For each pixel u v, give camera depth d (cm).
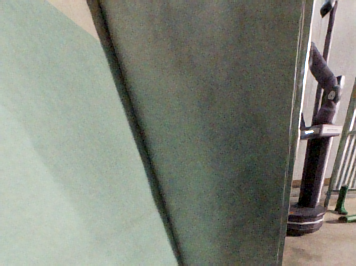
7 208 19.4
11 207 19.8
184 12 32.6
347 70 217.7
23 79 21.2
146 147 46.0
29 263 21.3
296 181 295.4
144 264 44.9
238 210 55.6
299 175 292.2
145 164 46.7
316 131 133.6
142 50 35.6
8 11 20.0
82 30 29.3
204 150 46.0
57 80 25.1
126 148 39.4
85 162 29.1
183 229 60.4
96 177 31.2
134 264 40.9
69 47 27.0
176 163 48.0
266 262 68.1
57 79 25.1
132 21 33.4
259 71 36.9
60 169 25.2
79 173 28.0
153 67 37.1
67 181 26.1
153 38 34.6
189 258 68.1
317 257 149.1
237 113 41.2
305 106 239.4
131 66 37.1
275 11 32.2
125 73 37.7
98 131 31.9
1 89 19.2
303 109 241.3
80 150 28.3
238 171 48.7
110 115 34.9
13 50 20.4
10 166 19.8
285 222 57.8
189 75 37.6
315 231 187.6
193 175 49.8
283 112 40.8
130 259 39.6
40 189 22.6
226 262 68.7
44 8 23.7
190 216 57.4
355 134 210.1
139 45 35.2
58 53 25.4
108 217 33.6
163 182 51.2
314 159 170.1
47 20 24.0
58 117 25.1
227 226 59.2
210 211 56.1
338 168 232.3
